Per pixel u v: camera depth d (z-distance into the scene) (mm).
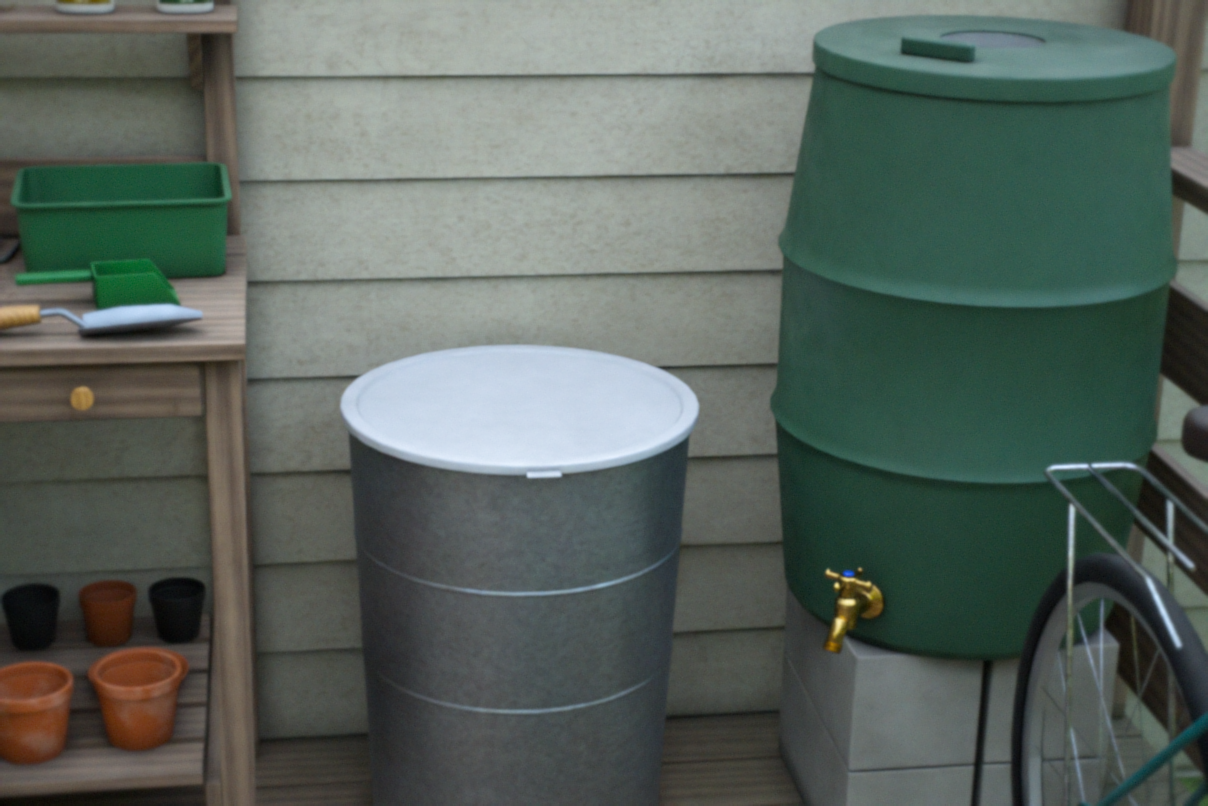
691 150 3129
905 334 2703
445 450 2732
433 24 3008
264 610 3270
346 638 3305
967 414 2709
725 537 3351
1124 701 3466
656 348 3225
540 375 3025
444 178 3090
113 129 2987
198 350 2531
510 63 3042
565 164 3105
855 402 2774
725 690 3446
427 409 2879
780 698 3466
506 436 2786
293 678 3319
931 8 3118
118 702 2768
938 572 2803
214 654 3117
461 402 2909
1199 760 3073
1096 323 2695
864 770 2939
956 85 2604
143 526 3192
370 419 2836
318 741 3343
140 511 3185
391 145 3056
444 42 3018
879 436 2764
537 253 3145
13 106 2956
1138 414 2813
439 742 2868
